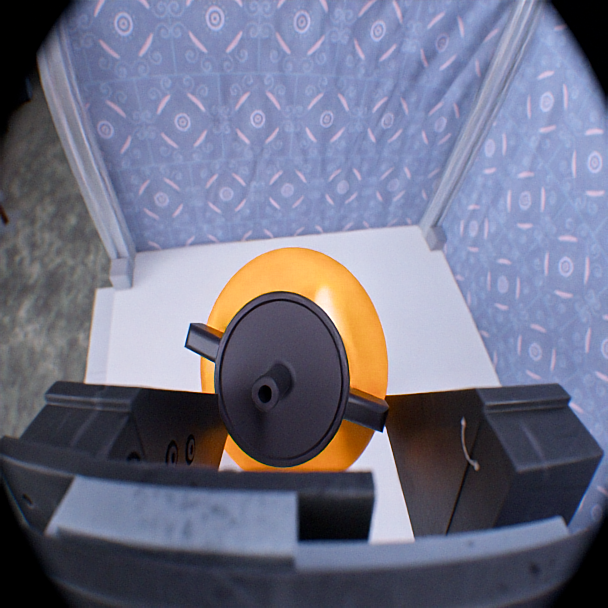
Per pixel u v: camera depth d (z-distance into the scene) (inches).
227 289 6.50
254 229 20.10
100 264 54.49
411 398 4.55
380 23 12.96
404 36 13.58
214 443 5.01
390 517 14.20
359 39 13.31
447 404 3.34
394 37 13.54
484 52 14.82
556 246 14.05
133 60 11.51
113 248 16.68
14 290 49.03
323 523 1.98
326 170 18.21
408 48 14.04
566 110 12.44
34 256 52.92
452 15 13.19
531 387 2.73
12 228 54.65
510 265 17.04
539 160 14.39
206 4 10.90
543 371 15.37
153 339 16.46
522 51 13.84
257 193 18.14
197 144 15.03
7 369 42.66
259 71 13.33
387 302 20.05
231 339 5.34
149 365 15.77
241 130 15.14
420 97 16.13
